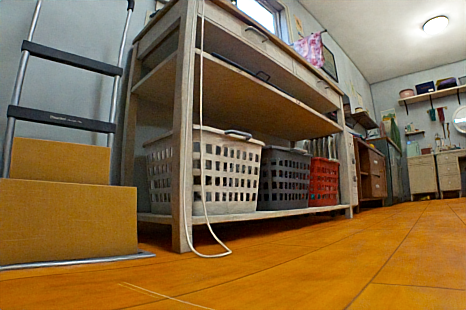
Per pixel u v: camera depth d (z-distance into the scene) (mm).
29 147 422
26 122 712
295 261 495
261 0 2137
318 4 2637
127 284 341
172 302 283
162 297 299
